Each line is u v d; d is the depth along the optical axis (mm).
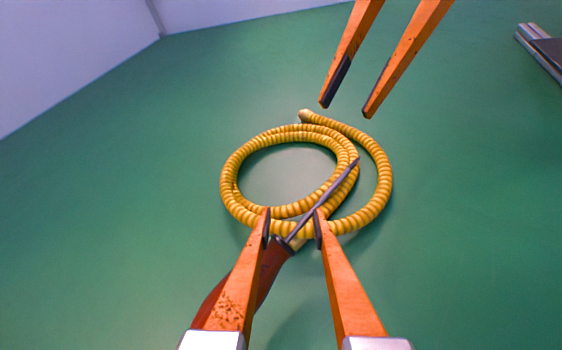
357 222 212
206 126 423
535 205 208
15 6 605
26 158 492
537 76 327
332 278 87
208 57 700
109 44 838
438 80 371
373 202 226
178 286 227
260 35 742
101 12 806
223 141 379
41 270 276
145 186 343
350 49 141
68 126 565
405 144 292
